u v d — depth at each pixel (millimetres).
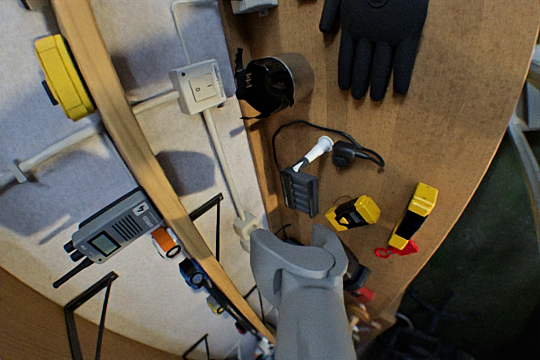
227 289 320
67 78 124
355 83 274
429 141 263
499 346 1141
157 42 284
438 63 204
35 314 196
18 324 154
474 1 140
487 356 1289
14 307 165
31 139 197
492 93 176
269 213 667
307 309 147
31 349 146
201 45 340
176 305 508
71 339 227
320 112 375
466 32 164
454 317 1313
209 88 338
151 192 175
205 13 320
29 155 200
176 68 316
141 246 382
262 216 678
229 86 419
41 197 224
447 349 1009
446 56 193
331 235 244
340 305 158
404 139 290
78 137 233
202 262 255
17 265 206
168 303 483
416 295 1586
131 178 320
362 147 349
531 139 607
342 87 296
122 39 245
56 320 231
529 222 732
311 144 436
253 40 382
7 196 186
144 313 430
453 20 166
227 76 406
